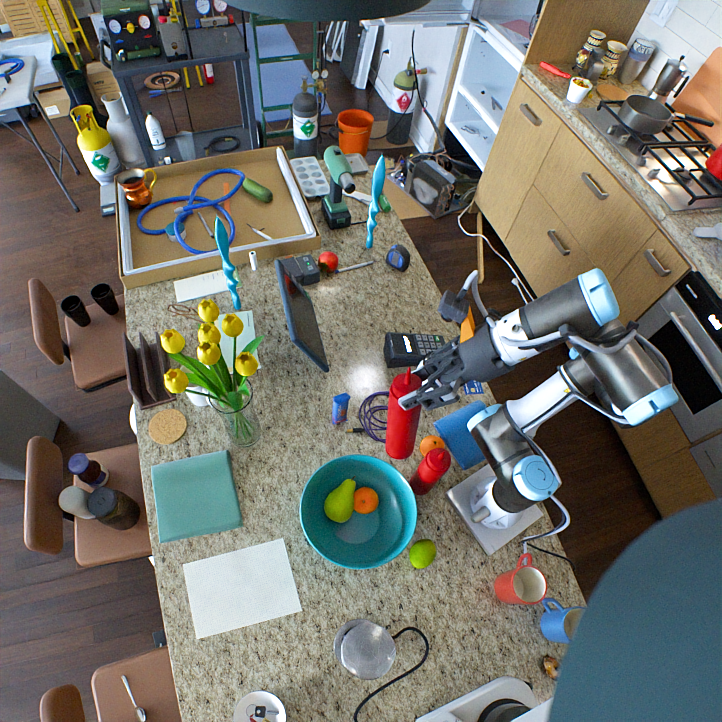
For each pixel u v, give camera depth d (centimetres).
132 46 183.8
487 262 248.1
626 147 154.2
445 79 237.6
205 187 132.6
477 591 87.6
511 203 222.4
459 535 92.0
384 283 118.3
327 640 83.4
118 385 207.9
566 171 178.5
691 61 155.2
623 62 172.9
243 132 261.9
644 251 153.9
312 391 104.2
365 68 309.7
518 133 199.1
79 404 203.4
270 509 93.0
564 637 76.2
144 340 102.2
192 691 78.8
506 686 76.9
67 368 211.1
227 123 298.8
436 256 248.0
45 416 186.6
